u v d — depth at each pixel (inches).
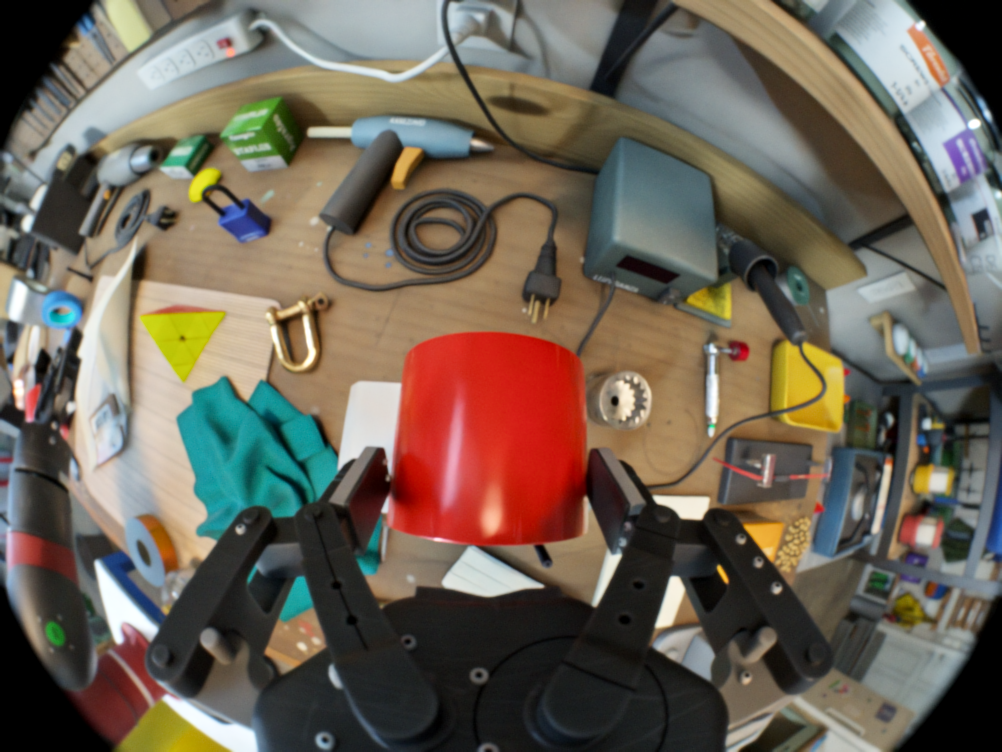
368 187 9.58
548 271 9.92
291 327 9.76
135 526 6.62
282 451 8.25
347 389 9.75
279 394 9.32
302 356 9.70
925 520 11.71
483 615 1.97
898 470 17.54
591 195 11.52
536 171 11.40
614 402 10.60
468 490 3.83
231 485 7.85
